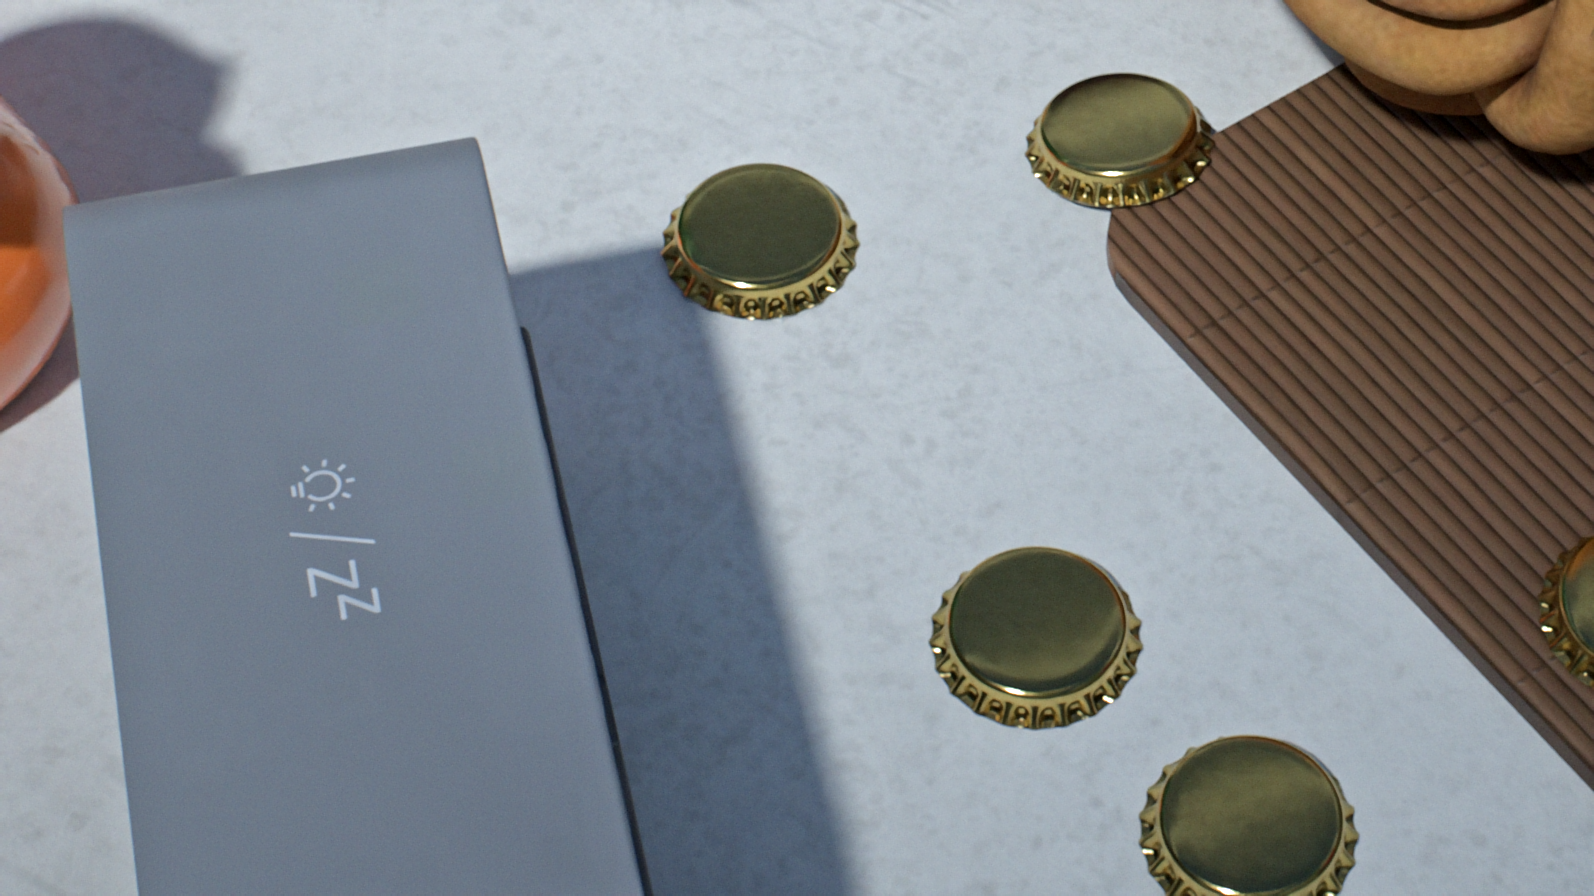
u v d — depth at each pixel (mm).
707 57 590
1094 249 570
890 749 502
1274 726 511
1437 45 535
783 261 554
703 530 525
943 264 565
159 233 450
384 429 432
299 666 408
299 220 453
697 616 514
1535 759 511
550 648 413
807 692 507
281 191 457
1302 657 520
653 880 484
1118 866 493
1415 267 568
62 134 566
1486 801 506
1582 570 523
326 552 419
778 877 486
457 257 452
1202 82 597
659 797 493
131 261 446
